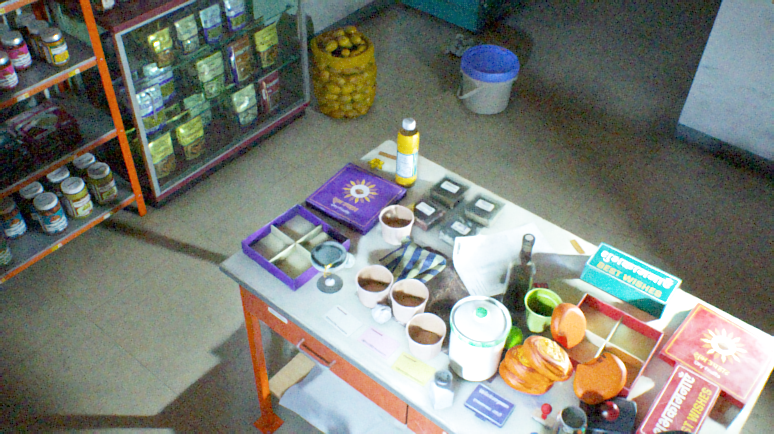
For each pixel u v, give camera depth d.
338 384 2.445
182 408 2.643
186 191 3.487
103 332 2.879
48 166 2.840
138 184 3.250
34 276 3.079
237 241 3.255
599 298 1.970
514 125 3.930
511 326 1.830
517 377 1.714
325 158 3.691
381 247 2.088
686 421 1.640
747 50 3.397
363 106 3.883
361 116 3.956
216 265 3.149
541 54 4.462
